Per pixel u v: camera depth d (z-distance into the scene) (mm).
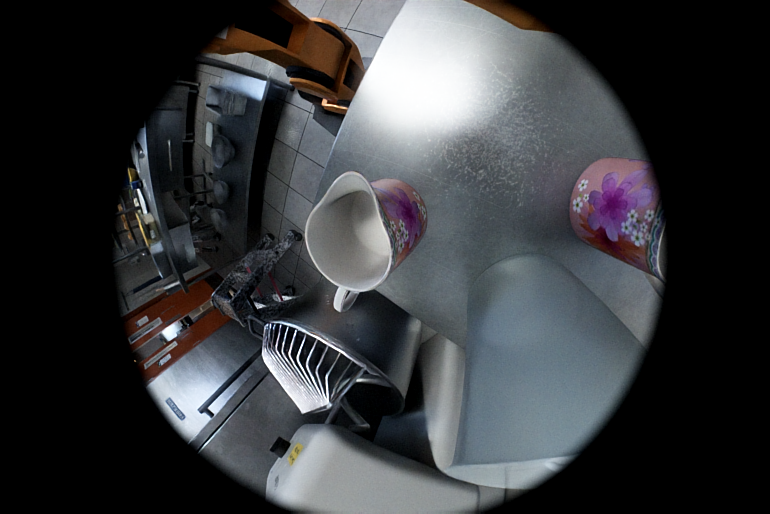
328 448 173
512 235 155
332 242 157
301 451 177
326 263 140
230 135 1028
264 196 1468
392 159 165
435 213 173
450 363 405
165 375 859
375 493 142
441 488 168
